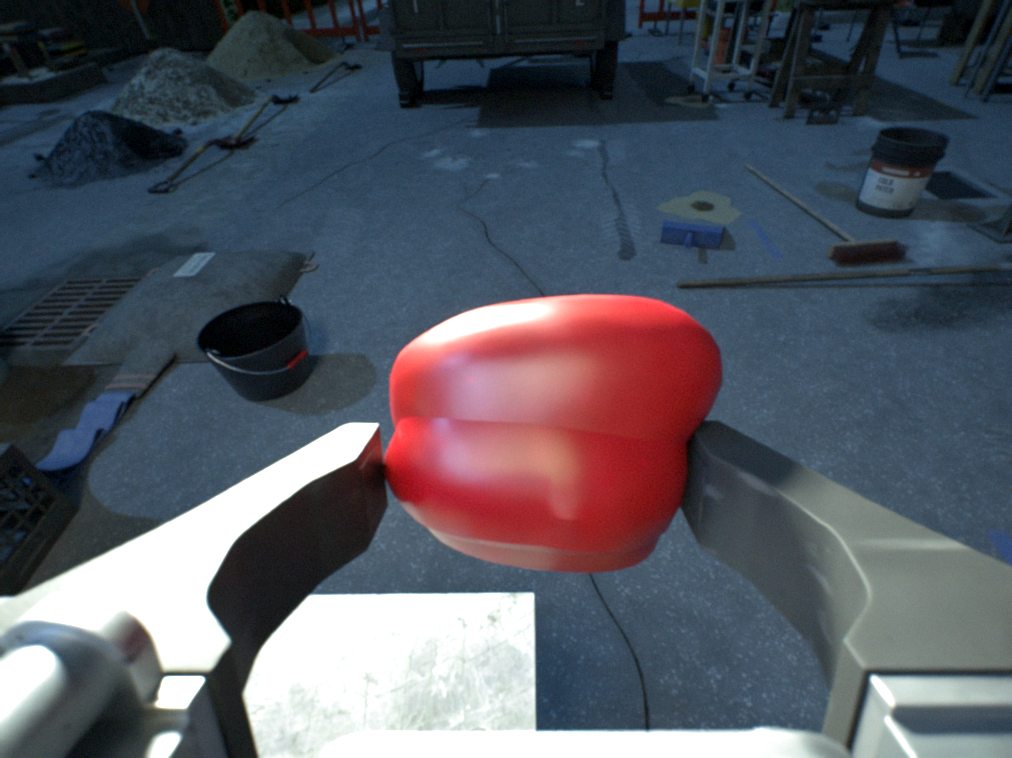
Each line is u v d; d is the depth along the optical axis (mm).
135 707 61
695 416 122
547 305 126
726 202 2875
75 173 3580
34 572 1303
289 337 1659
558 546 116
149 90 4660
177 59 4789
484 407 118
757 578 112
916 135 2607
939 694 61
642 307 124
